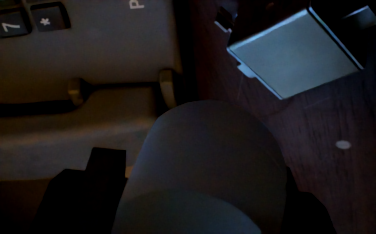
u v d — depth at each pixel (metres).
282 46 0.216
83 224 0.074
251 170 0.072
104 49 0.253
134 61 0.261
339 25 0.207
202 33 0.267
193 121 0.078
